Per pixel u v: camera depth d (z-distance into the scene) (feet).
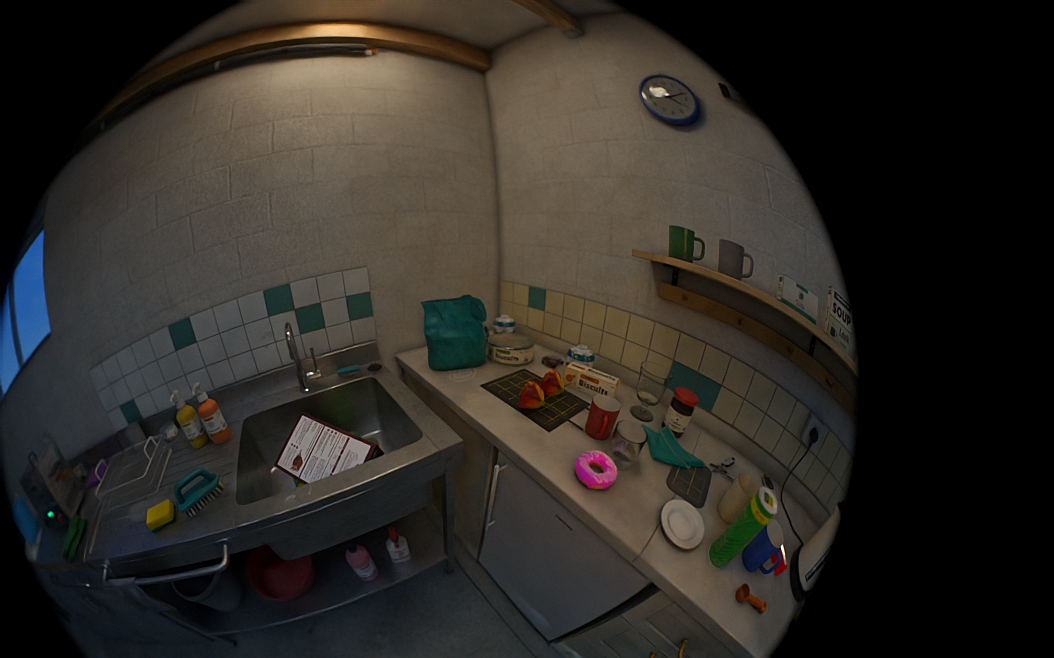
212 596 1.926
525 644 2.452
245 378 2.849
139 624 1.032
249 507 1.587
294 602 2.600
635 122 1.102
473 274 3.852
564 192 2.441
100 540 0.841
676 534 1.039
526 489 2.144
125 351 1.753
